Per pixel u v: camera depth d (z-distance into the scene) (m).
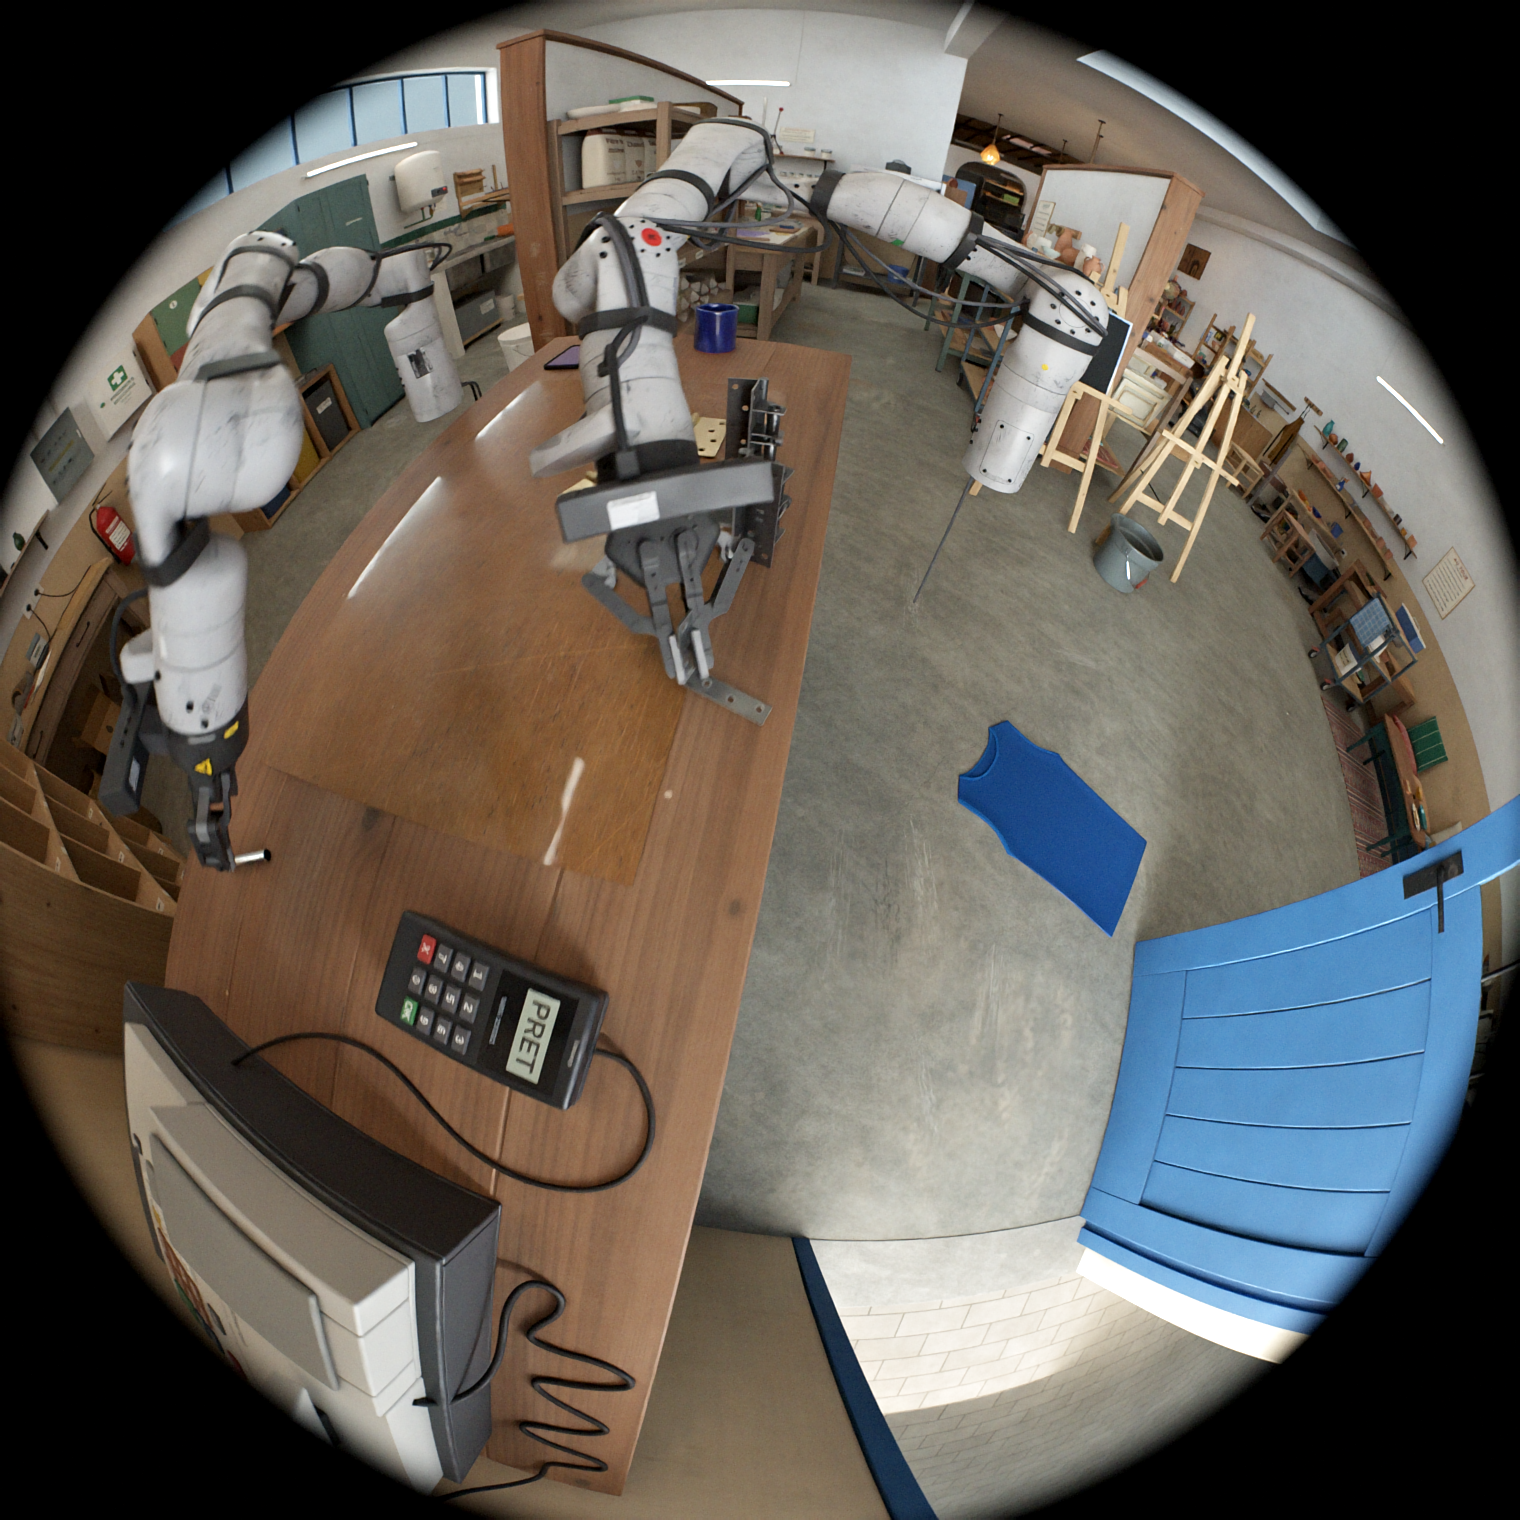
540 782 0.360
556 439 0.250
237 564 0.153
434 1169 0.236
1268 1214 0.283
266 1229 0.080
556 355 0.686
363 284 0.259
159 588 0.105
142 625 1.144
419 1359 0.091
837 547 1.721
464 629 0.413
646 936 0.325
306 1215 0.114
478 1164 0.244
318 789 0.343
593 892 0.334
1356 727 1.803
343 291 0.234
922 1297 0.764
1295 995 0.539
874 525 1.792
